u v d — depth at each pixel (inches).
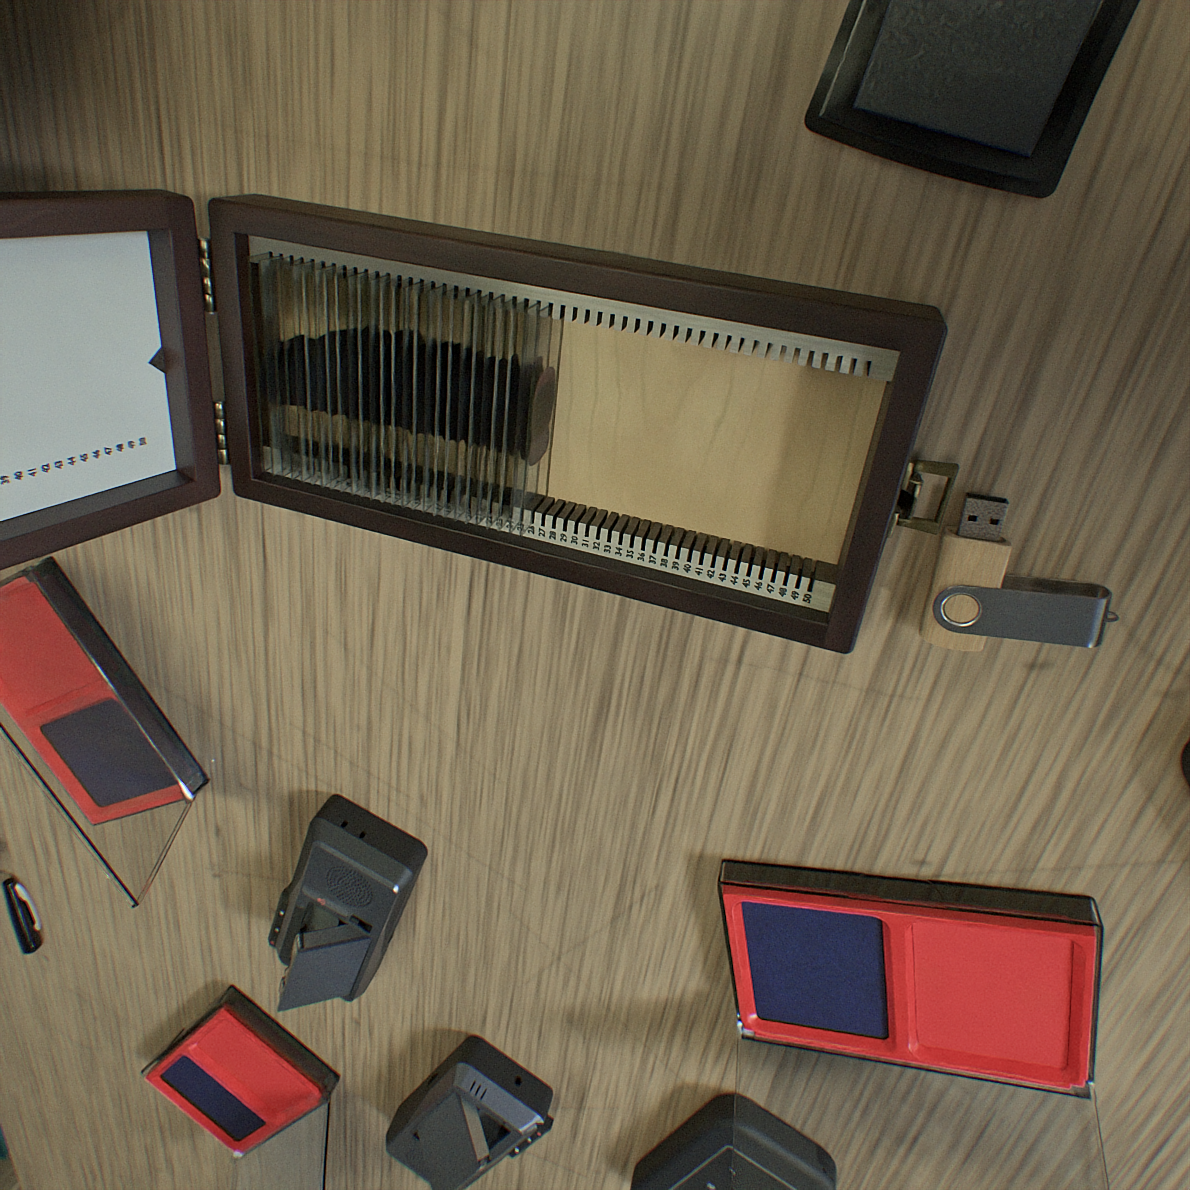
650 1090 16.25
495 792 14.32
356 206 10.87
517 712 13.46
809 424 10.09
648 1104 16.44
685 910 14.07
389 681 14.03
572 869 14.49
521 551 11.03
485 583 12.64
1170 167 8.18
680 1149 15.79
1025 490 9.78
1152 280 8.59
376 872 14.74
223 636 14.81
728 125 9.20
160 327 10.98
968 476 9.91
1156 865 11.16
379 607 13.45
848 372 9.72
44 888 20.13
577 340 10.55
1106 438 9.30
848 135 8.47
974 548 9.82
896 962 12.46
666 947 14.56
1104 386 9.11
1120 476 9.41
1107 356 8.99
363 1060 18.90
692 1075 15.70
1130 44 7.91
